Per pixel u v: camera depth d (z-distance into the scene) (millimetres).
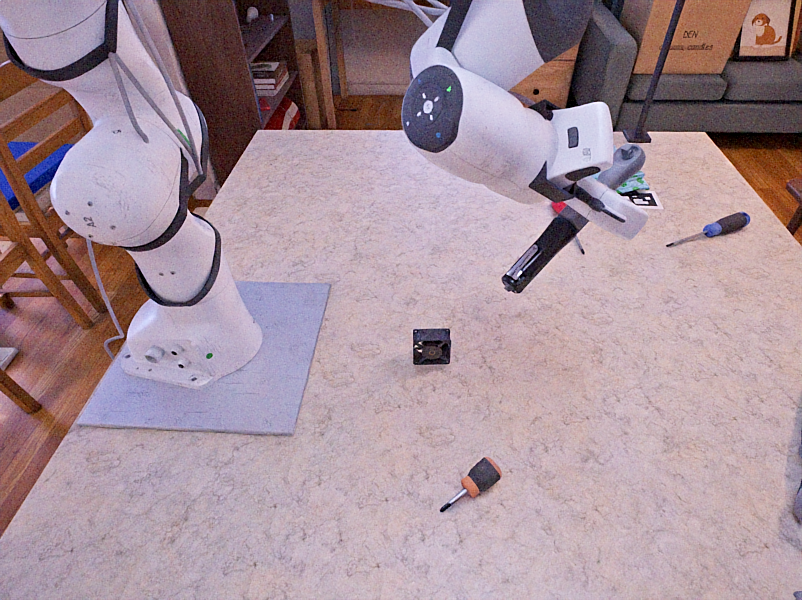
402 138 1373
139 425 712
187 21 2027
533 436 693
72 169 479
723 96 2579
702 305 872
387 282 937
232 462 676
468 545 590
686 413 714
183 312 691
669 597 545
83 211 488
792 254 967
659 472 650
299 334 832
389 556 583
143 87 535
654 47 2481
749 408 717
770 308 862
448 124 408
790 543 583
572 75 2857
